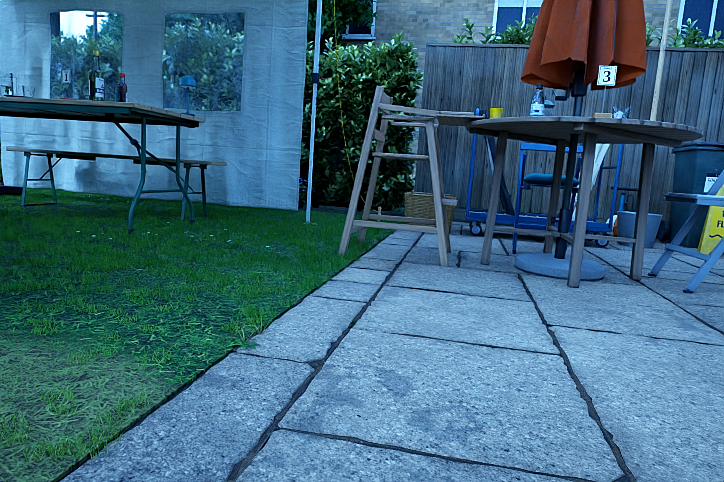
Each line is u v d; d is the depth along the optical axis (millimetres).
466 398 1049
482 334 1489
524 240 3974
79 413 876
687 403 1100
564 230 2595
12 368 1035
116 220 3331
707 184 4156
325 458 797
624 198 4714
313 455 803
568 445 889
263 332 1348
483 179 5128
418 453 837
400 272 2336
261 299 1694
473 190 5162
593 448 885
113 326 1328
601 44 2311
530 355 1336
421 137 5205
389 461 801
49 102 2820
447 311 1717
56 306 1464
